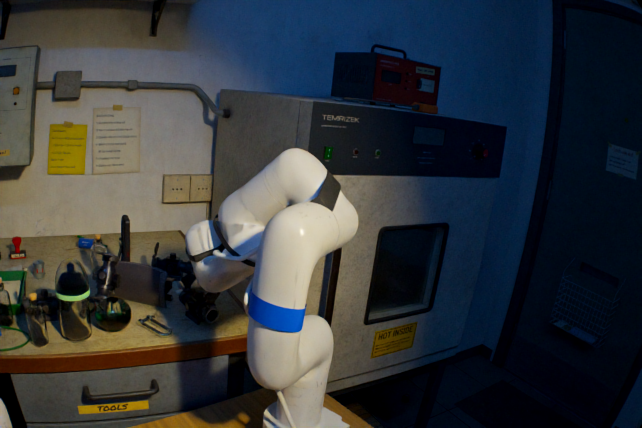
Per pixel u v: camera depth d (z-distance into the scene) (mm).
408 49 1764
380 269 1659
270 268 598
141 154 1403
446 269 1279
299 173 676
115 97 1313
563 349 2084
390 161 1075
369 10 1633
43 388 748
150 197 1455
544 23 2076
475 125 1181
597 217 1922
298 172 676
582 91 1937
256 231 728
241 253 728
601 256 1901
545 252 2217
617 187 1804
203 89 1439
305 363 672
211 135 1496
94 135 1312
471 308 2430
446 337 1375
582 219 2005
